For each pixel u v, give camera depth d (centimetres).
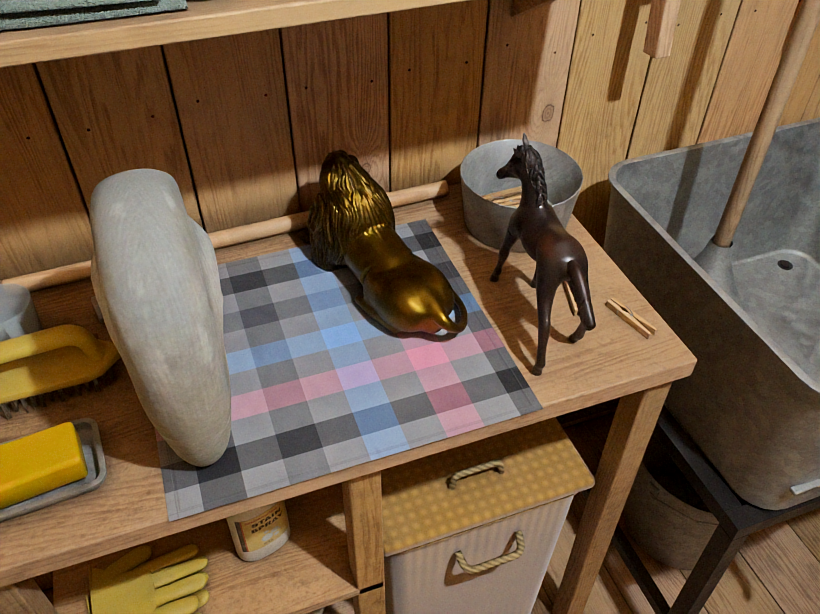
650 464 166.0
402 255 93.3
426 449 83.0
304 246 105.4
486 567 110.8
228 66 92.1
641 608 148.3
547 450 114.5
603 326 94.6
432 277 90.8
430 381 87.8
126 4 59.8
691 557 149.0
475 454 113.9
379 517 92.3
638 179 120.5
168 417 67.9
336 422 83.5
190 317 62.1
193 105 93.9
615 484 109.6
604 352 91.4
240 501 77.3
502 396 86.3
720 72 121.2
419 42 99.0
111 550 75.2
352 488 85.8
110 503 76.2
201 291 63.0
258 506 79.0
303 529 109.6
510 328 94.2
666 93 120.1
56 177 93.9
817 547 157.9
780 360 88.4
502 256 95.3
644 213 108.2
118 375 88.3
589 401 88.4
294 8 62.8
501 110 110.9
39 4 57.4
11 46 57.2
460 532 107.0
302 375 88.4
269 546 105.1
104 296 61.4
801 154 130.4
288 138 101.6
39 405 85.1
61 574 104.5
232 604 101.6
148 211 62.0
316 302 97.3
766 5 115.3
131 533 74.5
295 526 109.9
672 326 110.0
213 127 96.8
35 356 85.6
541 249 83.2
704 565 113.5
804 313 132.9
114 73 88.0
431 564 112.1
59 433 77.7
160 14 60.7
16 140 89.2
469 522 105.9
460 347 91.8
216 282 70.1
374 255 93.2
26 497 75.3
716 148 122.3
